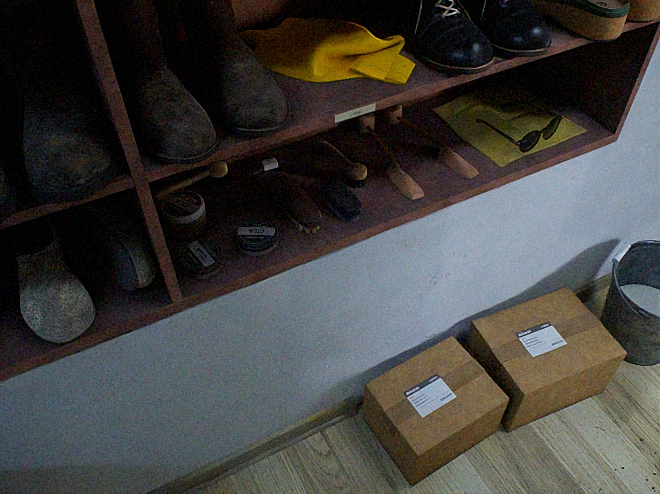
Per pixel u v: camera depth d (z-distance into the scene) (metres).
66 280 0.964
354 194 1.123
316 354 1.324
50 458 1.123
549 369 1.432
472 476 1.451
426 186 1.189
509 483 1.439
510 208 1.306
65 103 0.779
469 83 1.426
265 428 1.438
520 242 1.427
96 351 0.993
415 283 1.324
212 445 1.373
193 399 1.216
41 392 0.996
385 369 1.530
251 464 1.475
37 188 0.749
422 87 0.942
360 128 1.300
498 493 1.423
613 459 1.475
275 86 0.874
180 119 0.806
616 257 1.569
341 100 0.918
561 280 1.679
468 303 1.505
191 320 1.053
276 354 1.250
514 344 1.480
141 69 0.833
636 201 1.577
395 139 1.294
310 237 1.097
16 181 0.798
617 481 1.438
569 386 1.463
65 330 0.926
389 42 0.978
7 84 0.943
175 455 1.327
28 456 1.089
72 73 0.978
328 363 1.375
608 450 1.491
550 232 1.465
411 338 1.485
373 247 1.164
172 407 1.200
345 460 1.482
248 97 0.842
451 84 0.968
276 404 1.387
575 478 1.445
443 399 1.403
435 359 1.478
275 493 1.430
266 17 1.073
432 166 1.231
